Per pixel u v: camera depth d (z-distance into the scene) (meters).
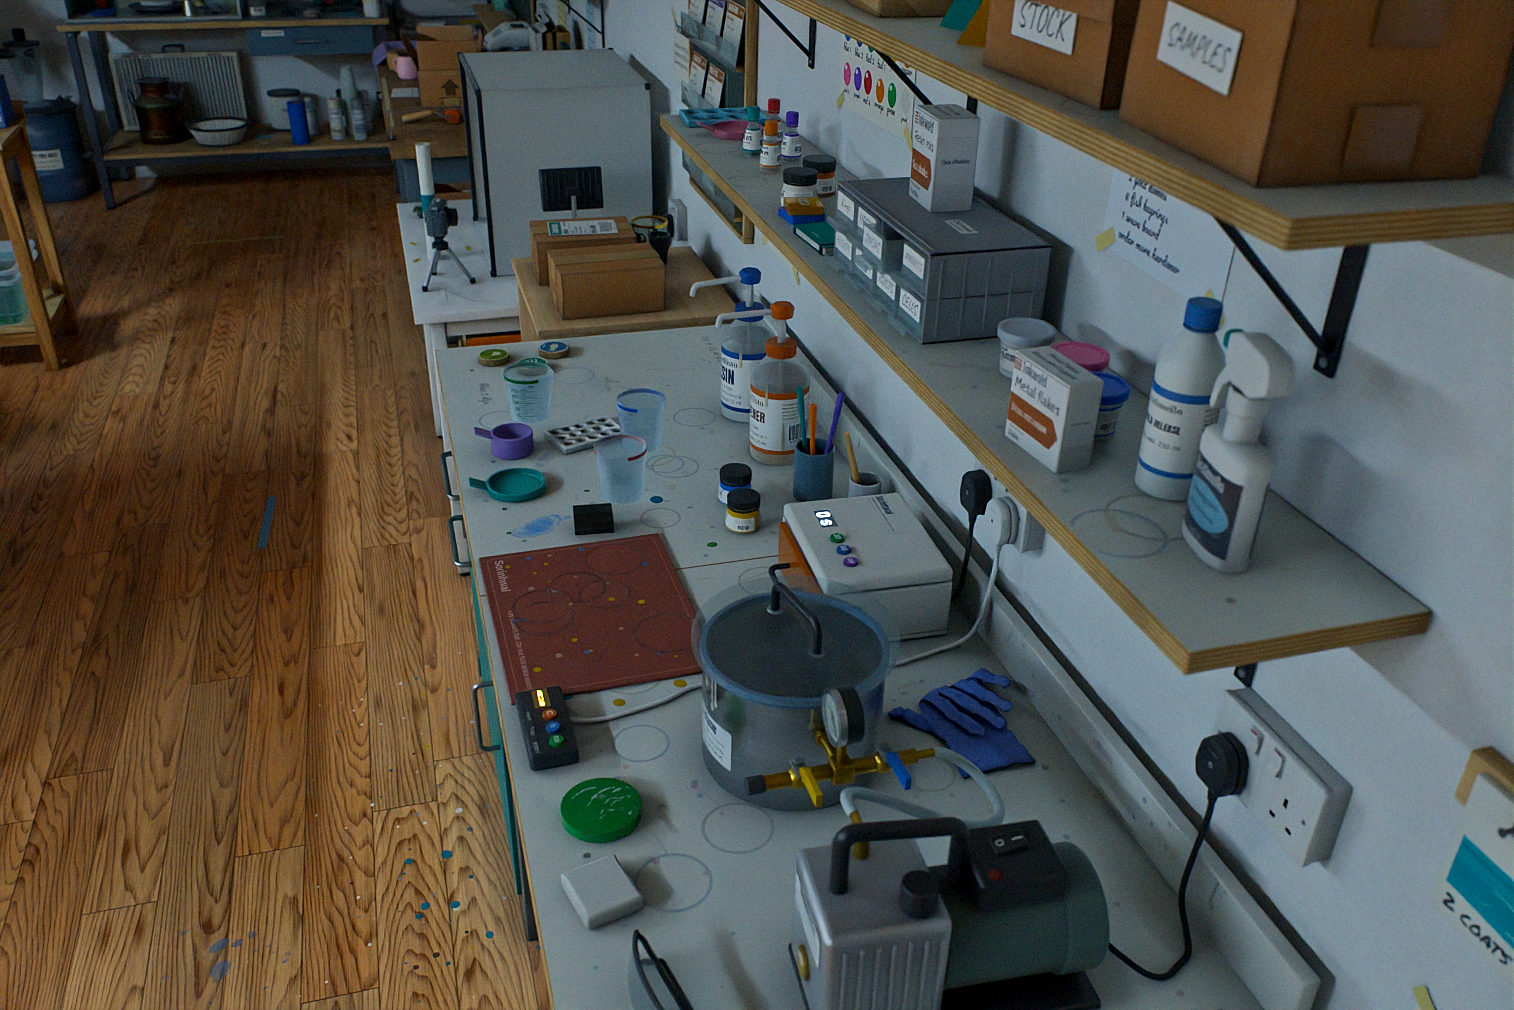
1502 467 0.864
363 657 3.069
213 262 5.552
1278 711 1.130
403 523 3.628
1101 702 1.434
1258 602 0.943
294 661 3.049
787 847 1.306
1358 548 1.008
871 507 1.719
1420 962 0.997
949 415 1.229
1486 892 0.890
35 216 4.563
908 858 1.098
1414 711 0.971
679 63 2.991
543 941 1.193
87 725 2.827
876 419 2.019
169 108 6.224
